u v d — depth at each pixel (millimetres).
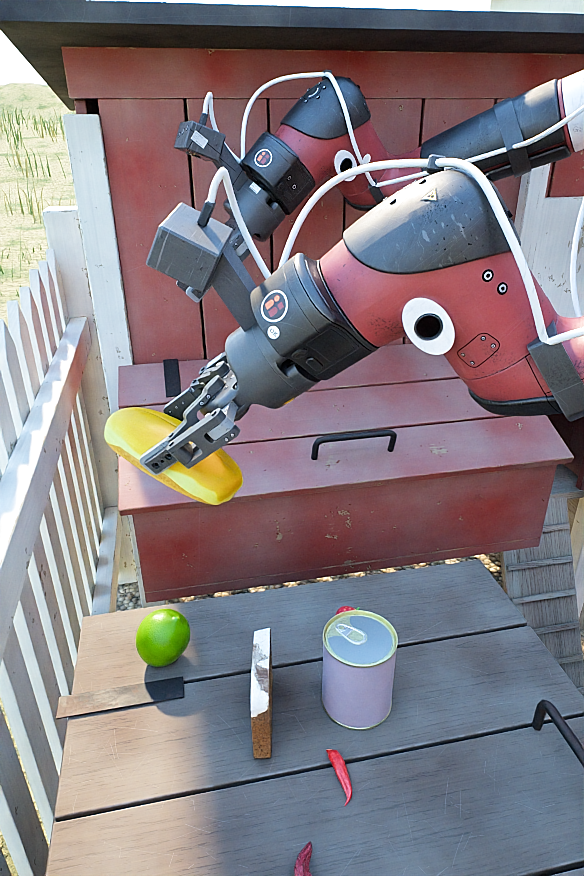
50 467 913
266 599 783
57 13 712
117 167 897
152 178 913
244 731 614
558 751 591
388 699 615
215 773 574
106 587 1419
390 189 866
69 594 1152
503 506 978
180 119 886
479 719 624
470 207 392
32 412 978
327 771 575
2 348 891
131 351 1017
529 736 606
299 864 492
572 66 962
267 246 993
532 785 561
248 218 793
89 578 1379
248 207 790
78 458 1395
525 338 429
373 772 573
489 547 1013
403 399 1007
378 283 419
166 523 863
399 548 974
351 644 599
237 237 770
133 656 701
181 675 676
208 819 536
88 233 918
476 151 791
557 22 826
